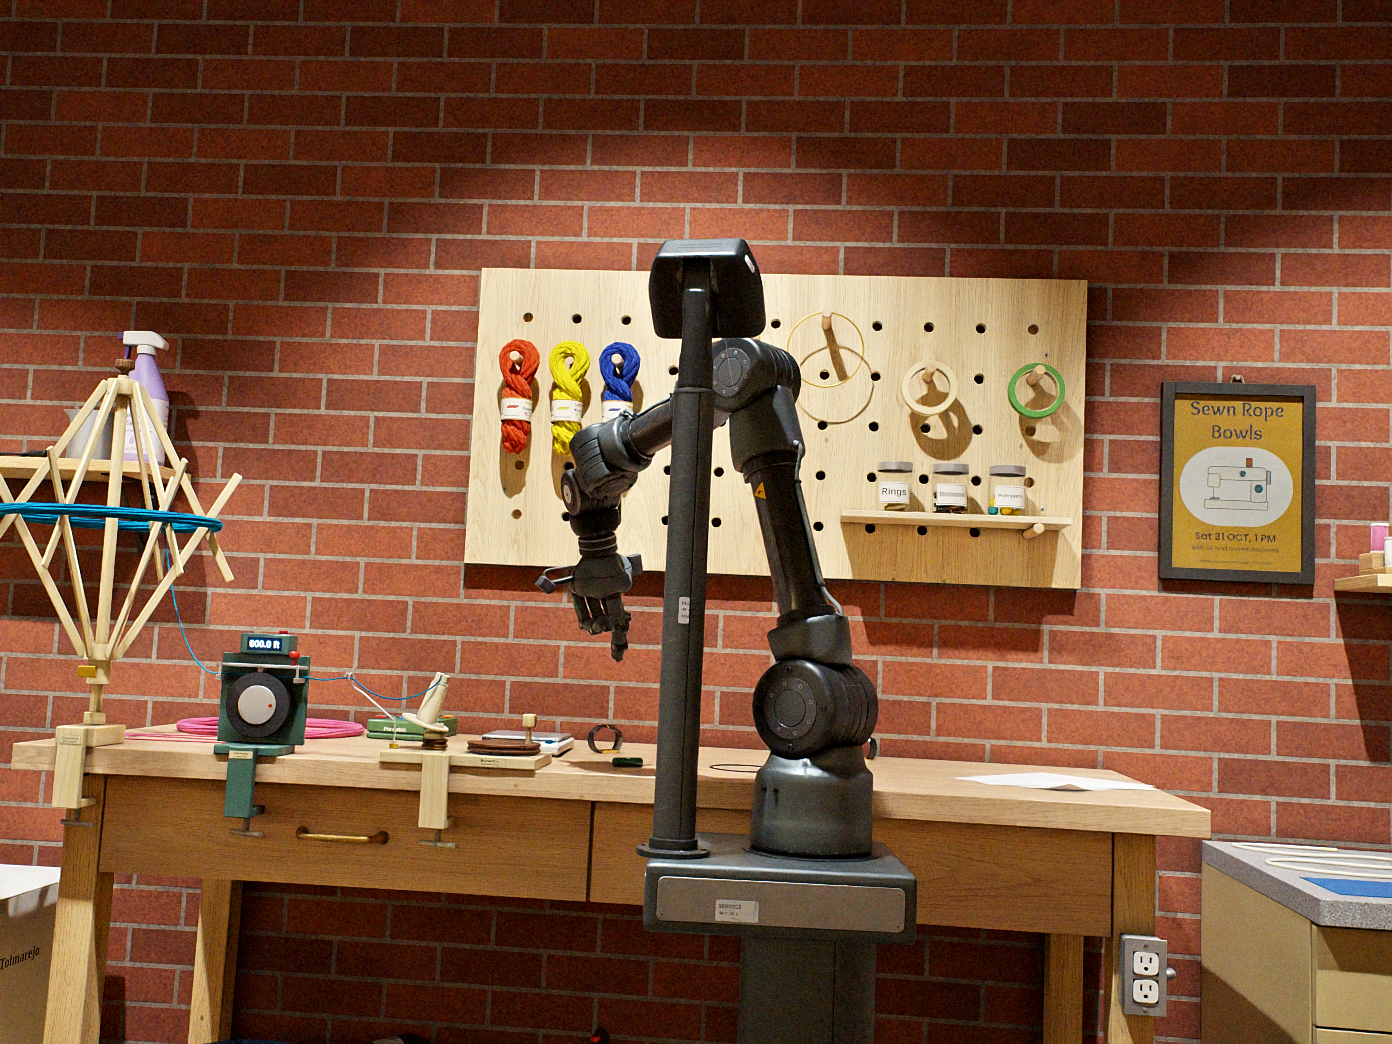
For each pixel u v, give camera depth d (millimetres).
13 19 2945
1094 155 2706
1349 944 1984
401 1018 2673
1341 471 2606
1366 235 2643
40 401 2860
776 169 2762
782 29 2788
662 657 1673
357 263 2825
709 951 2630
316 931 2704
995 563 2613
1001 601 2641
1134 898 2005
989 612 2641
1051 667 2621
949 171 2729
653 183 2783
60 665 2803
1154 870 2006
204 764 2090
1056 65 2729
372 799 2122
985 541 2618
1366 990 1976
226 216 2861
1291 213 2660
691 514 1673
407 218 2824
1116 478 2643
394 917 2692
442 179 2825
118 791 2160
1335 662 2575
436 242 2814
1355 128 2664
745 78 2786
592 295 2735
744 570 2655
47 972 2495
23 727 2797
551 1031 2644
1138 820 1957
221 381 2828
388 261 2819
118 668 2791
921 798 1987
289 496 2792
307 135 2861
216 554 2255
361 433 2790
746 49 2791
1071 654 2620
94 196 2891
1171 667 2601
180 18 2911
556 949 2657
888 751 2635
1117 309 2673
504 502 2712
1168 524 2605
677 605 1664
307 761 2076
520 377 2655
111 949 2738
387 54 2861
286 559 2780
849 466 2656
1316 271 2645
